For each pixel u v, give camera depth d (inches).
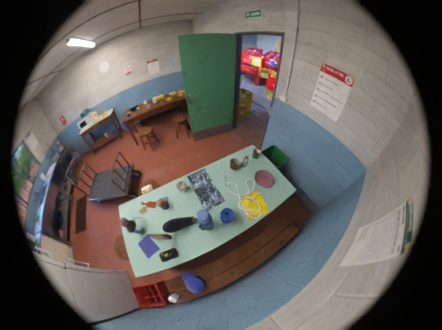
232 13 42.65
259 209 38.96
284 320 6.01
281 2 19.74
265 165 51.64
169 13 46.88
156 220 36.85
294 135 58.40
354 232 12.80
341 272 7.64
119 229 56.08
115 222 58.55
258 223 62.90
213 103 87.11
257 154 51.57
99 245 45.15
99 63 58.15
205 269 35.49
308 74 35.92
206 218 26.95
